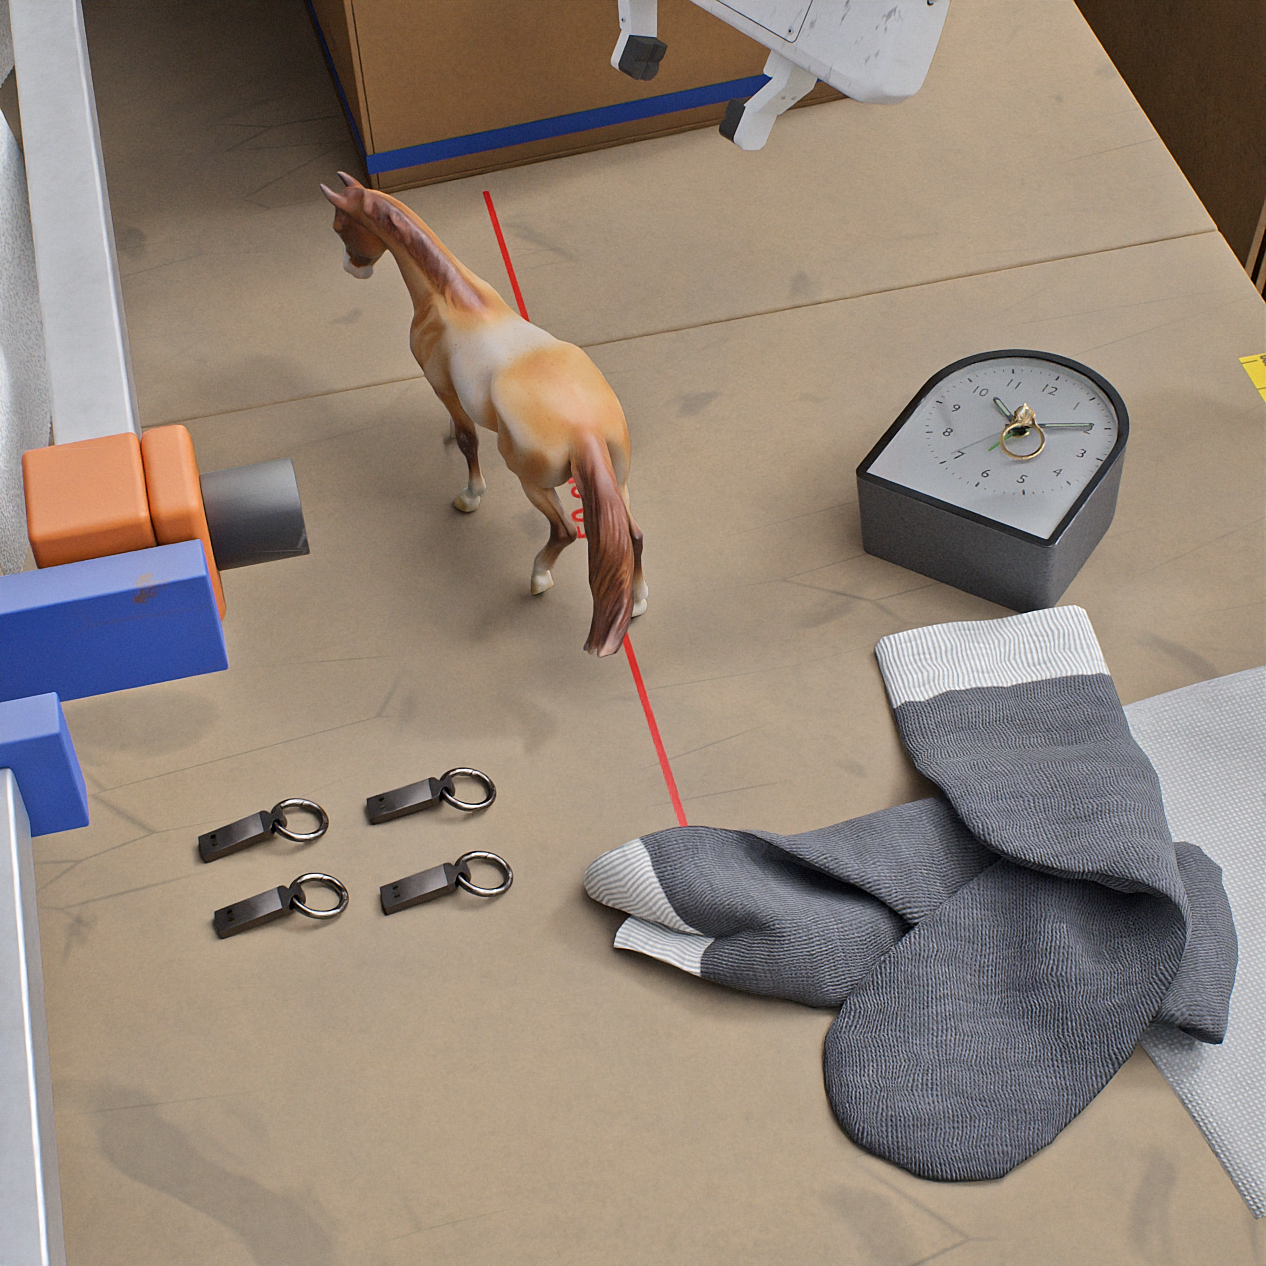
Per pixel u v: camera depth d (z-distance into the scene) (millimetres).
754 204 1376
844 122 1423
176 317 1335
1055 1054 983
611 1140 978
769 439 1247
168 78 1487
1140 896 1014
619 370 1288
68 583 741
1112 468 1150
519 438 1093
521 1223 956
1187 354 1274
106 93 1479
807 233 1356
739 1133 978
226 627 1178
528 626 1168
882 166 1393
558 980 1031
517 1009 1023
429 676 1150
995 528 1126
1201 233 1342
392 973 1038
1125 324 1292
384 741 1124
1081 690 1113
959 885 1031
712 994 1023
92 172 893
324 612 1181
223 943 1053
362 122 1363
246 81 1480
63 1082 1010
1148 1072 987
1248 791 1079
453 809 1096
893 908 1019
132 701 1149
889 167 1392
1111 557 1180
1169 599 1159
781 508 1213
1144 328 1289
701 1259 942
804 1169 965
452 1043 1013
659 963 1035
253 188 1409
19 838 691
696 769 1104
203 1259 952
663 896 1021
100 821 1101
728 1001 1020
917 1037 990
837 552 1191
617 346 1301
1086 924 1012
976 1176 955
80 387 814
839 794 1091
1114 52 2225
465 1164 974
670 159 1408
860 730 1115
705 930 1020
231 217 1392
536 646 1159
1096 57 1454
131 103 1471
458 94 1367
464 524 1217
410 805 1088
